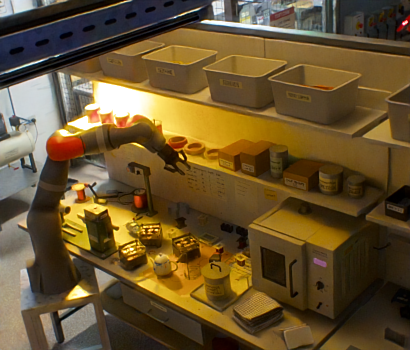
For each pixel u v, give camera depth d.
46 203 3.240
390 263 2.902
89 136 3.078
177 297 2.990
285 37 2.820
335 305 2.704
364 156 2.769
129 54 3.506
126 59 3.204
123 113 3.659
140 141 3.074
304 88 2.528
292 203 2.942
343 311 2.789
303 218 2.815
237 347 3.623
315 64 2.769
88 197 3.971
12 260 5.109
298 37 2.773
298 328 2.616
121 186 4.072
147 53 3.227
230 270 2.913
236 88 2.785
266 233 2.749
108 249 3.394
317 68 2.719
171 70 3.016
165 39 3.342
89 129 3.100
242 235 3.407
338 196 2.756
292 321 2.763
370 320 2.721
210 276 2.886
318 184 2.870
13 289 4.750
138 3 1.226
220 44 3.096
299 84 2.790
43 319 4.398
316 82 2.745
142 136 3.063
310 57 2.772
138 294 3.200
